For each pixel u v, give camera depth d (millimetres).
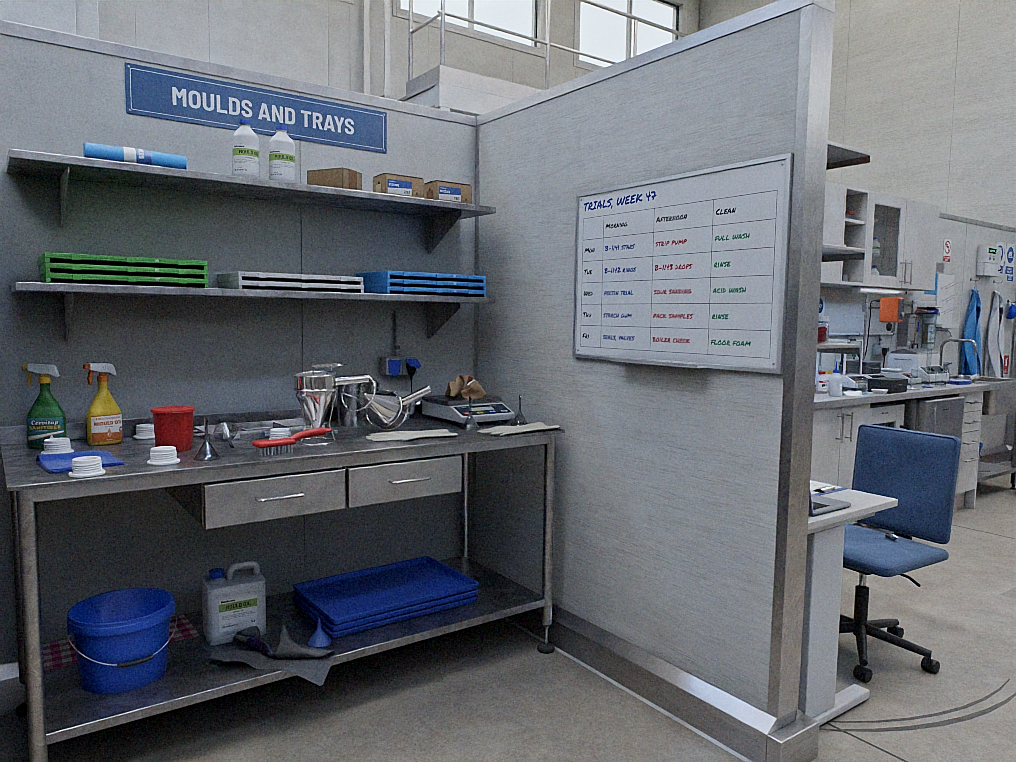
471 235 3419
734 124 2244
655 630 2599
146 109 2585
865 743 2343
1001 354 6708
